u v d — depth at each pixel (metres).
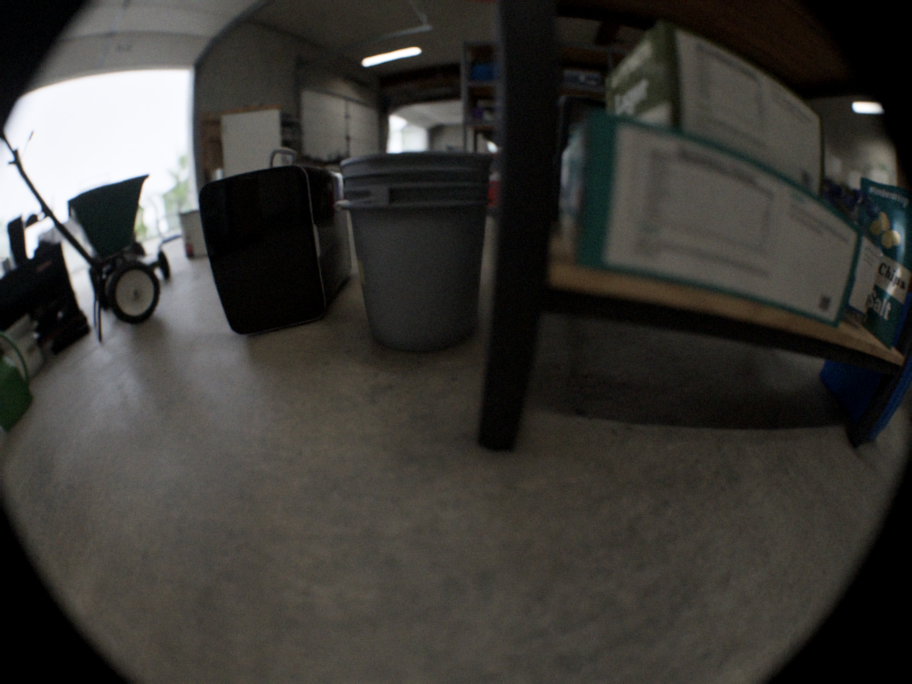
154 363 0.468
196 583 0.130
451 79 5.657
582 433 0.360
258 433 0.348
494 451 0.344
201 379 0.442
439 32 3.260
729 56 0.090
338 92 4.152
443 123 7.989
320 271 0.658
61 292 0.578
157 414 0.333
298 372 0.488
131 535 0.132
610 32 2.175
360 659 0.116
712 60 0.103
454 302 0.522
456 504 0.277
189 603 0.105
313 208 0.594
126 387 0.372
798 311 0.139
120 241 0.578
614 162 0.168
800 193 0.098
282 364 0.508
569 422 0.382
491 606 0.171
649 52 0.146
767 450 0.239
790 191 0.104
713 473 0.248
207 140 2.200
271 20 1.967
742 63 0.086
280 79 2.847
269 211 0.509
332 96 3.993
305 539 0.222
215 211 0.447
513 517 0.259
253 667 0.075
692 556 0.162
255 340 0.588
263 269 0.554
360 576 0.195
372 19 2.654
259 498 0.255
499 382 0.286
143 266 0.643
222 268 0.504
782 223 0.121
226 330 0.630
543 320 0.677
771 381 0.380
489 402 0.303
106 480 0.174
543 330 0.632
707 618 0.087
